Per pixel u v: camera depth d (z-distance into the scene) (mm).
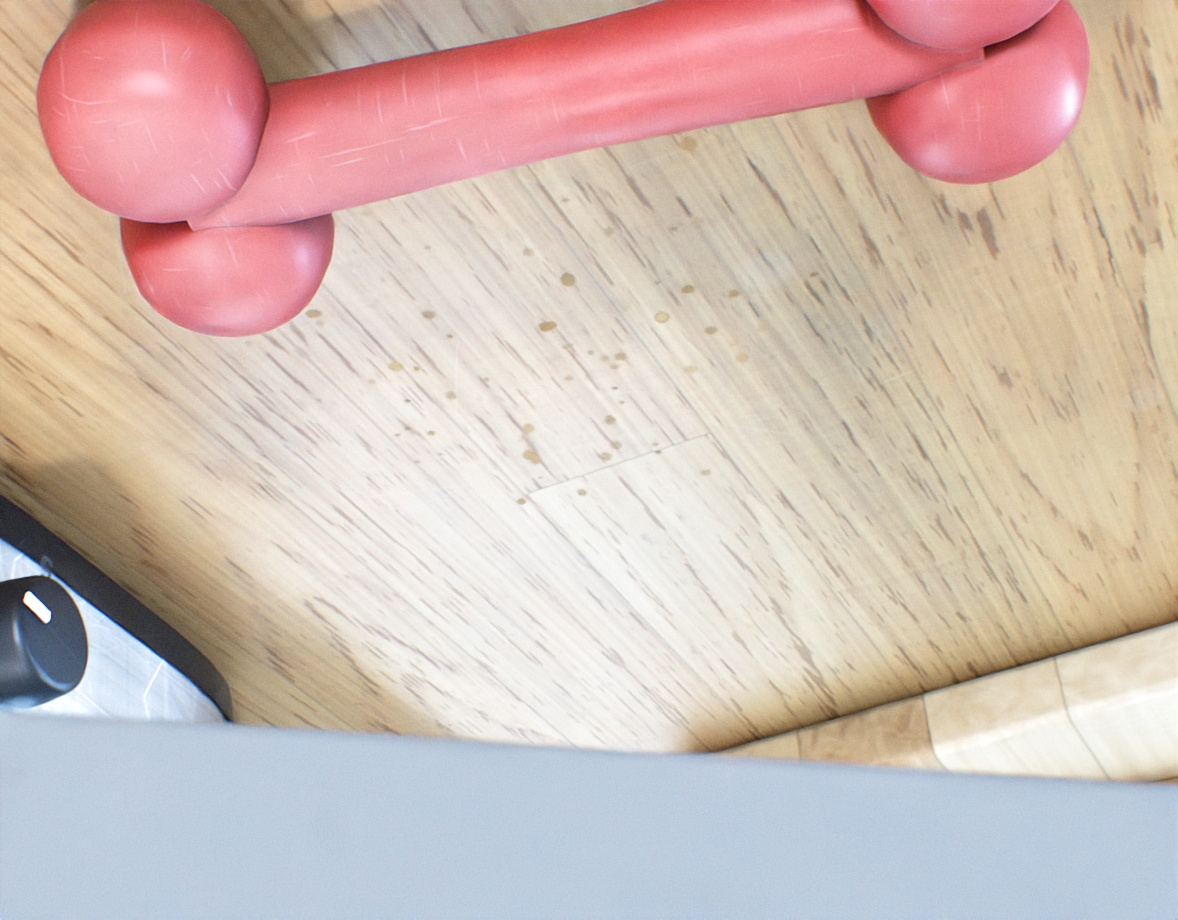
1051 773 486
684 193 324
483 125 271
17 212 316
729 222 331
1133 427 392
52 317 338
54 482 380
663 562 422
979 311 356
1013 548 428
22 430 365
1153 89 312
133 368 352
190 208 273
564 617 439
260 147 274
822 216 331
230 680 452
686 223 330
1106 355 371
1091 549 431
